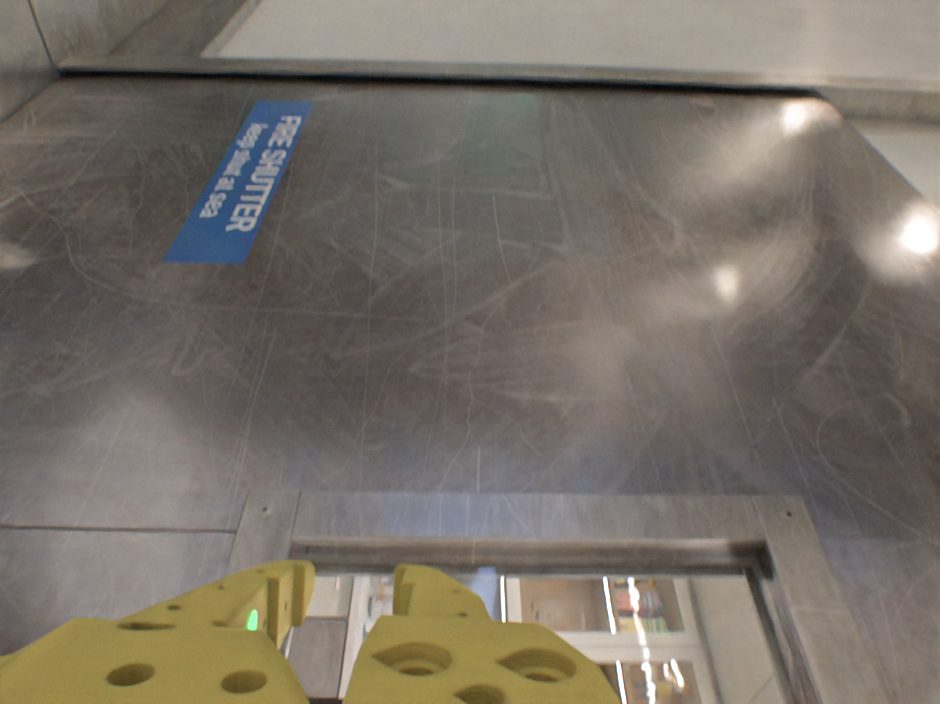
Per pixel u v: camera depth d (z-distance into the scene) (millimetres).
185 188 374
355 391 262
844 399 267
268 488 227
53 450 236
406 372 271
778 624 212
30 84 460
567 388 267
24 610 192
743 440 249
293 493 223
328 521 215
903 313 310
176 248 330
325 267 322
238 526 213
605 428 252
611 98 489
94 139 417
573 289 315
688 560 229
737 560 230
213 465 233
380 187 381
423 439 245
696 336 293
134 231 341
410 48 635
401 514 218
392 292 309
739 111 480
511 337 289
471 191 381
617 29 699
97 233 338
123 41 585
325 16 702
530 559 228
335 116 451
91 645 50
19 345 275
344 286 312
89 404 253
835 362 283
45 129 426
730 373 276
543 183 390
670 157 421
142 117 442
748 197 386
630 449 245
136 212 354
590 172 402
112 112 447
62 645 50
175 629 56
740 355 285
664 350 285
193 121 439
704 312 306
